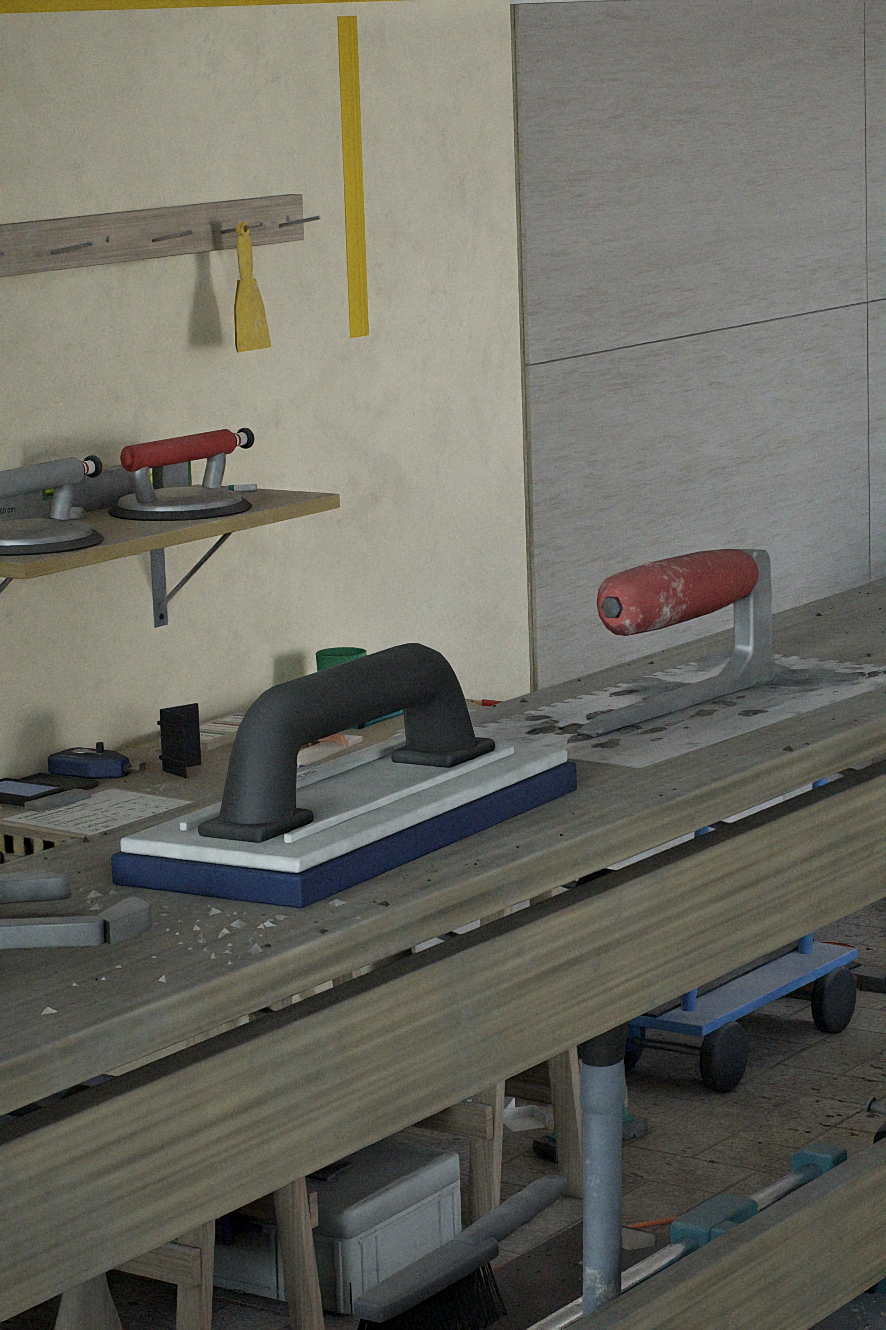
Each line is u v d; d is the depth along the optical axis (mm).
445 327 5631
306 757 4879
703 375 6291
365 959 1426
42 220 4800
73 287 4877
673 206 6157
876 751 1783
